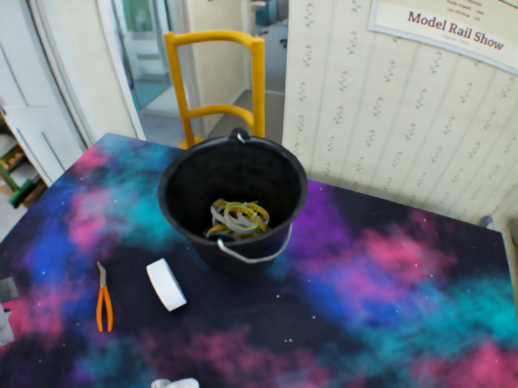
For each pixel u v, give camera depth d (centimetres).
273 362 52.9
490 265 66.4
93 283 64.0
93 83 114.4
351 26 67.5
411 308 60.1
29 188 173.2
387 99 80.1
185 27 177.1
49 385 43.7
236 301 62.9
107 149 104.2
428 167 92.6
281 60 398.2
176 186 58.6
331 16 67.2
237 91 301.4
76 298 60.5
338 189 88.4
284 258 71.2
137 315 59.1
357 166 104.1
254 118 182.2
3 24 77.2
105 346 52.9
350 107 87.0
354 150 99.2
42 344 50.4
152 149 103.2
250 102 300.8
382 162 98.6
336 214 81.3
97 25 103.4
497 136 72.6
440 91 71.3
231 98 289.8
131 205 83.3
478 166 83.6
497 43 53.2
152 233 76.1
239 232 58.9
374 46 69.4
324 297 63.4
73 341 52.5
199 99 225.0
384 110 83.3
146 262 69.4
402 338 55.0
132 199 85.1
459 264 67.7
